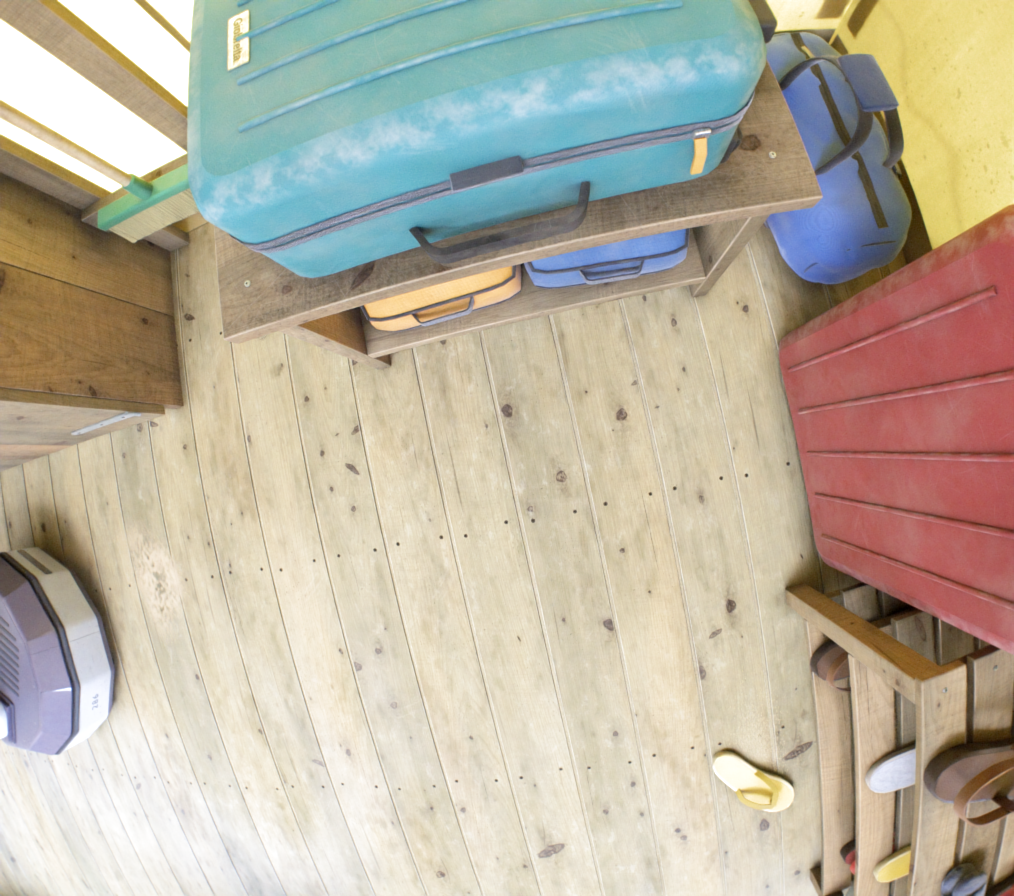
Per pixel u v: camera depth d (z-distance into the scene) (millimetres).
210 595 1082
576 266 793
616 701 981
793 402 890
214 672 1080
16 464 1076
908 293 493
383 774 1032
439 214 473
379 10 353
